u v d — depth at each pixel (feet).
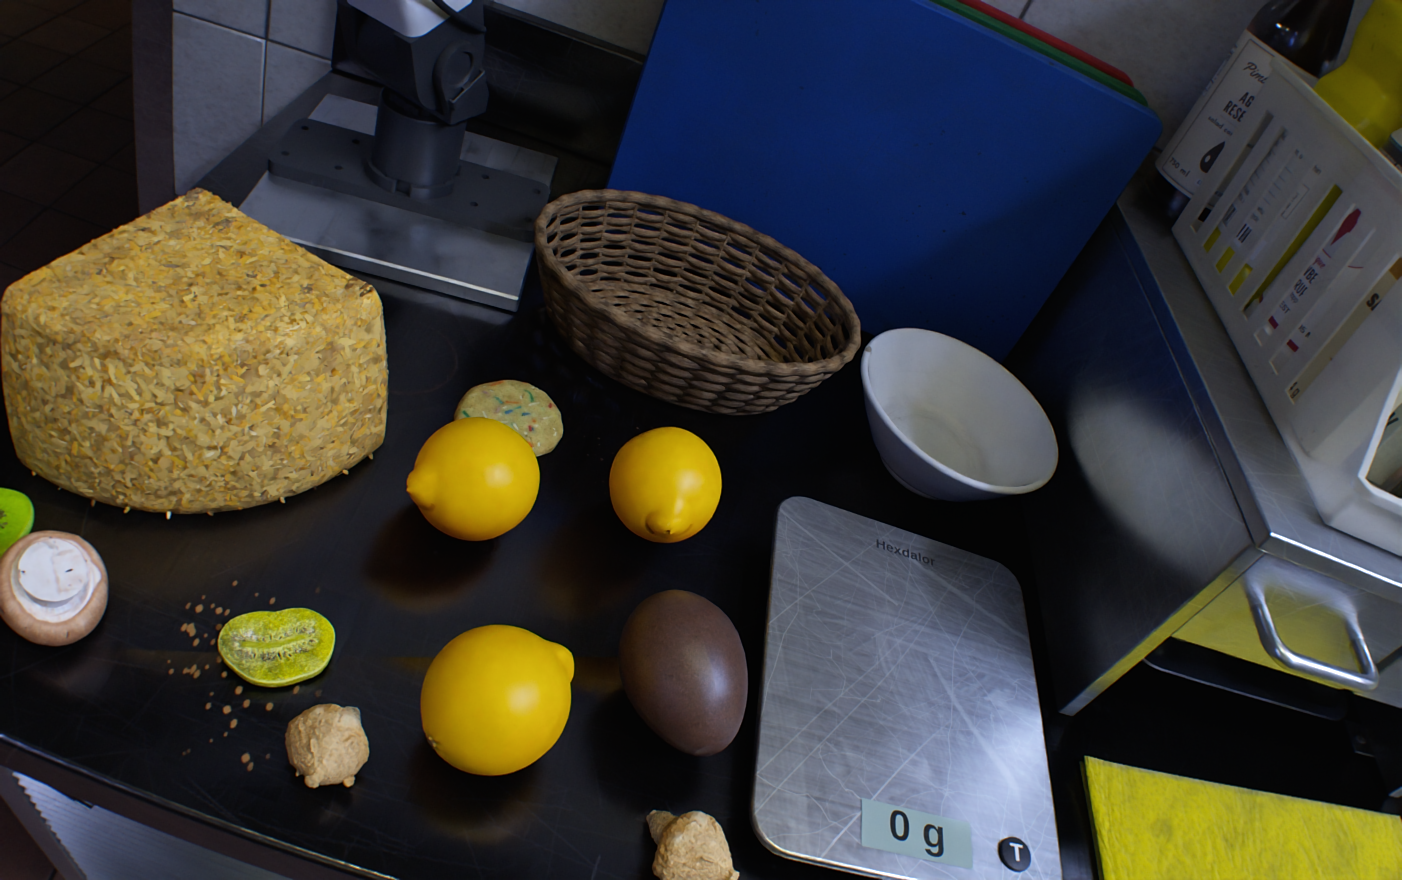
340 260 1.810
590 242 2.018
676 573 1.595
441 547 1.452
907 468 1.850
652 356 1.744
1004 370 2.111
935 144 1.986
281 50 2.400
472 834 1.150
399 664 1.282
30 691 1.027
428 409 1.647
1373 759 1.923
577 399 1.811
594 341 1.795
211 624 1.205
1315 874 1.593
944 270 2.201
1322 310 1.587
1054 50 1.937
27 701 1.016
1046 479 1.861
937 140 1.979
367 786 1.140
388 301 1.807
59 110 6.295
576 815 1.224
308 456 1.348
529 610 1.432
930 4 1.789
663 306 2.112
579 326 1.782
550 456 1.679
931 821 1.350
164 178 2.708
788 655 1.483
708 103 1.975
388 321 1.767
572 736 1.307
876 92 1.920
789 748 1.359
